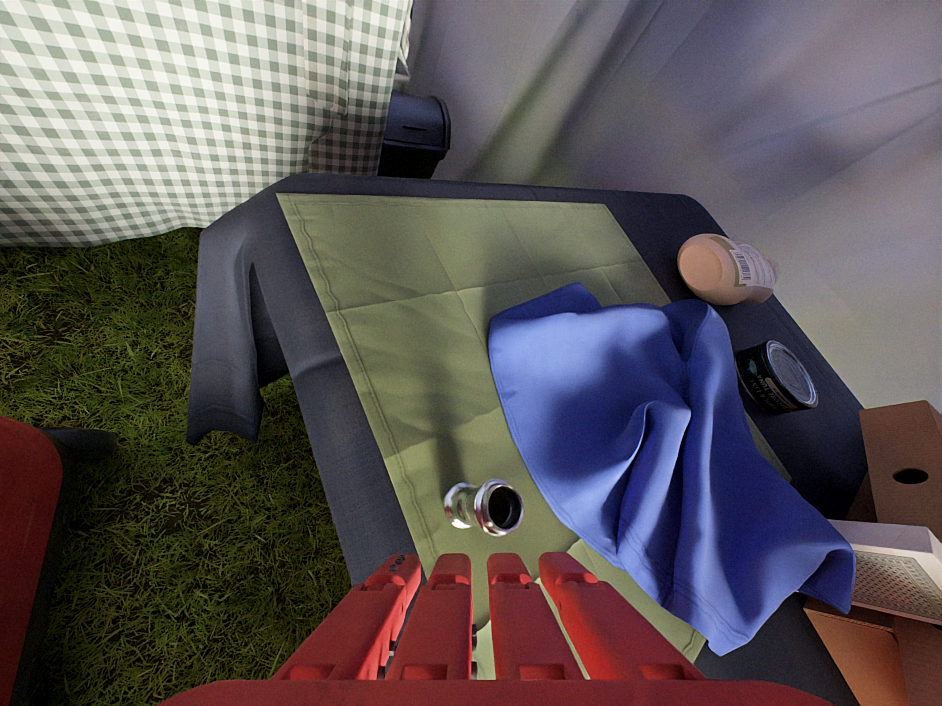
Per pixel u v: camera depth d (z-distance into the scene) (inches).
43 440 17.59
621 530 7.42
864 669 8.57
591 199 15.57
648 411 8.69
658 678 1.98
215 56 18.66
